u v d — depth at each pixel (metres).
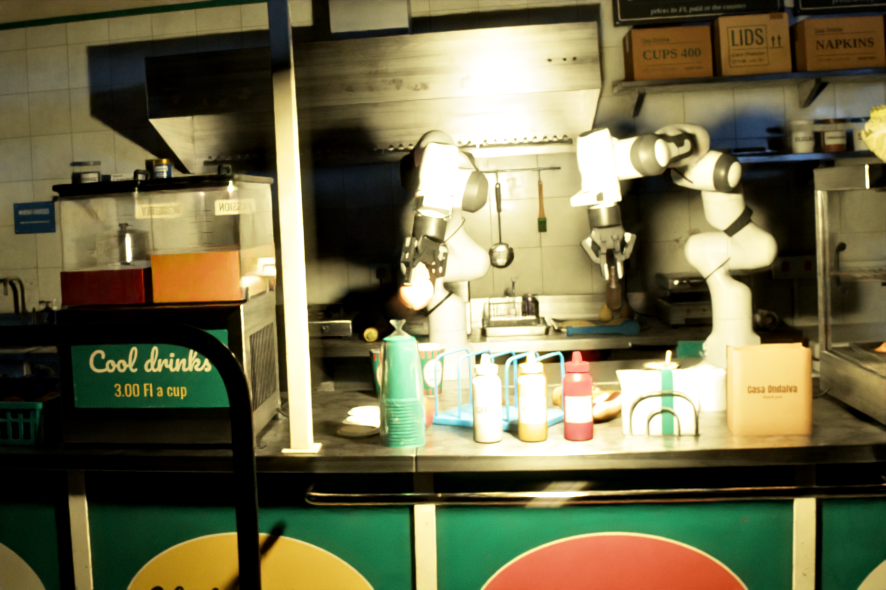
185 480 2.184
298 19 4.512
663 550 1.957
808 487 1.767
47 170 4.813
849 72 3.749
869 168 1.966
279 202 2.120
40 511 2.266
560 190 4.277
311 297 4.544
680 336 3.577
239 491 1.366
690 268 4.161
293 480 2.129
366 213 4.474
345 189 4.492
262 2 4.546
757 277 4.098
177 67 3.926
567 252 4.279
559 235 4.285
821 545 1.885
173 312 2.198
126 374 2.227
